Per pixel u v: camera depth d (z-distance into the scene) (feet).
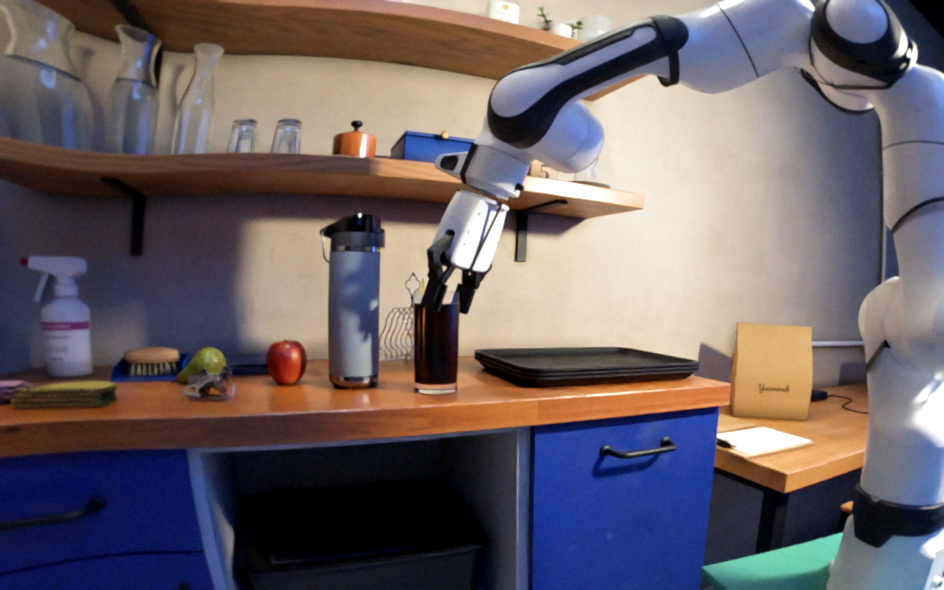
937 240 1.511
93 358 2.417
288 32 2.545
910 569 1.646
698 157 4.951
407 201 3.567
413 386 2.616
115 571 1.525
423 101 3.508
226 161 2.234
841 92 1.774
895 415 1.734
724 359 5.455
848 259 6.558
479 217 2.307
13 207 2.110
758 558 2.256
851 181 6.456
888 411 1.766
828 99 1.975
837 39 1.471
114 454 1.517
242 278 3.008
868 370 1.906
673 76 1.844
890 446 1.706
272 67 2.849
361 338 2.417
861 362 7.022
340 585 2.376
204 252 2.827
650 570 3.153
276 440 1.873
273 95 2.903
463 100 3.668
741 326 4.718
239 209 2.925
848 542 1.890
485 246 2.444
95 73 2.213
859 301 6.815
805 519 6.748
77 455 1.429
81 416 1.408
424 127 3.546
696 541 3.342
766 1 1.683
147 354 2.233
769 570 2.141
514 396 2.512
